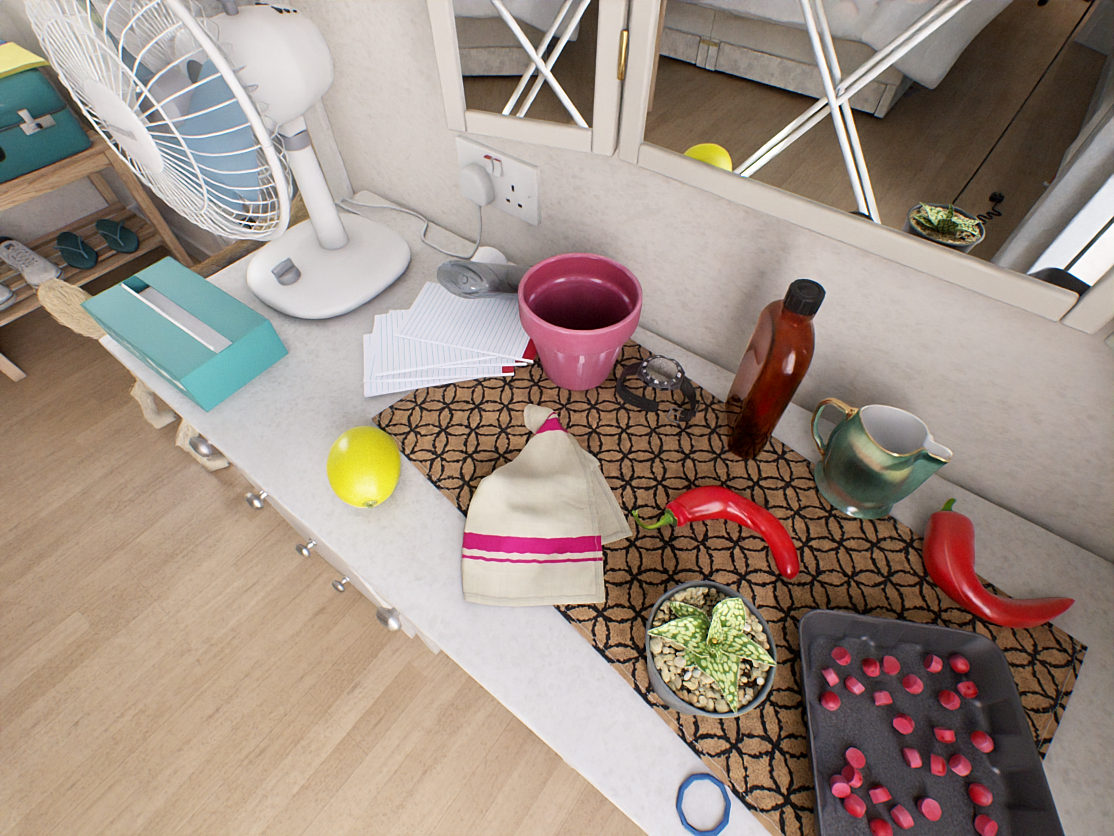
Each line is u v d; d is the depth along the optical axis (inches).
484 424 25.52
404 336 27.61
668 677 15.77
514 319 28.22
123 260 69.99
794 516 22.67
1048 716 18.23
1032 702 18.48
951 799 16.77
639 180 24.40
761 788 17.03
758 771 17.30
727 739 17.83
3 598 50.10
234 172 20.29
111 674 46.21
